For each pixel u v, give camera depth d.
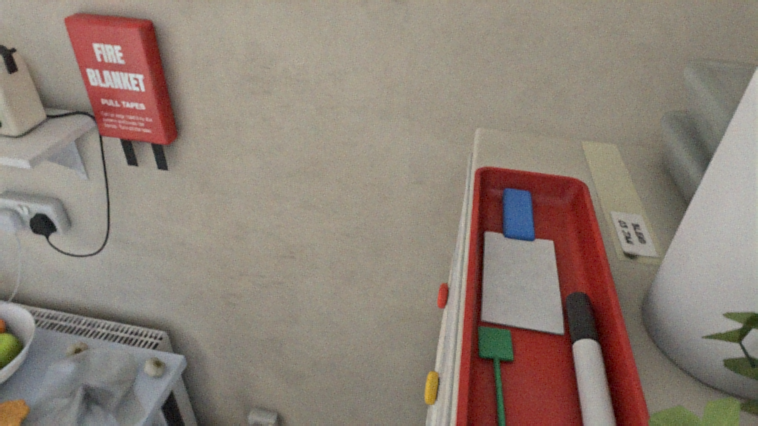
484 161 0.528
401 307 1.158
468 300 0.327
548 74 0.791
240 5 0.818
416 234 1.026
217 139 0.980
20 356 1.089
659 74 0.760
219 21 0.840
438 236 1.019
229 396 1.522
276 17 0.819
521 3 0.739
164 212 1.122
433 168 0.929
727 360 0.203
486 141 0.565
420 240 1.033
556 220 0.443
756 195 0.255
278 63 0.865
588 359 0.301
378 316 1.191
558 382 0.307
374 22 0.794
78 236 1.224
